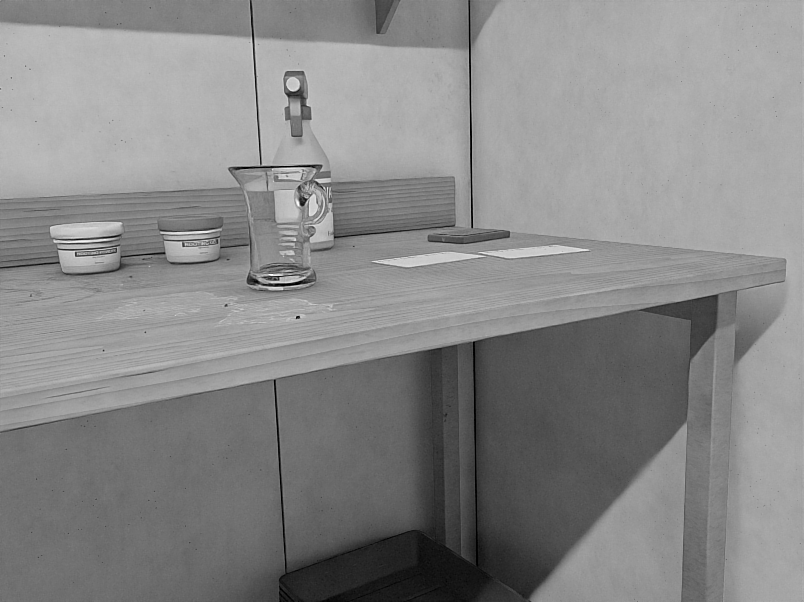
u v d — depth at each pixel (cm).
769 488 103.4
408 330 63.4
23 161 106.4
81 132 109.8
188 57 116.3
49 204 106.1
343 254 107.6
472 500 158.7
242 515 131.3
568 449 134.5
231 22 119.0
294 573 130.5
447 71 141.3
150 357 54.2
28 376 50.4
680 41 106.2
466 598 131.5
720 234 104.7
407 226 137.6
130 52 111.8
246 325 63.6
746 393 104.4
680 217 109.6
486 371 151.1
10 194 106.1
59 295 81.2
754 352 102.7
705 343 93.7
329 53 128.4
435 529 149.6
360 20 130.6
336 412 138.5
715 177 104.3
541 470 141.1
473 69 143.1
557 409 135.6
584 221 124.8
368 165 135.2
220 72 119.1
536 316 70.9
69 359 54.4
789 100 94.7
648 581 123.1
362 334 61.1
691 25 104.5
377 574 139.0
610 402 125.0
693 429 96.7
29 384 48.7
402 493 148.9
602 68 118.0
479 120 143.5
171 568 125.8
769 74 96.3
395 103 136.4
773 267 89.6
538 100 130.1
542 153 130.9
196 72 117.2
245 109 122.0
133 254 112.9
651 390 117.8
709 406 94.3
